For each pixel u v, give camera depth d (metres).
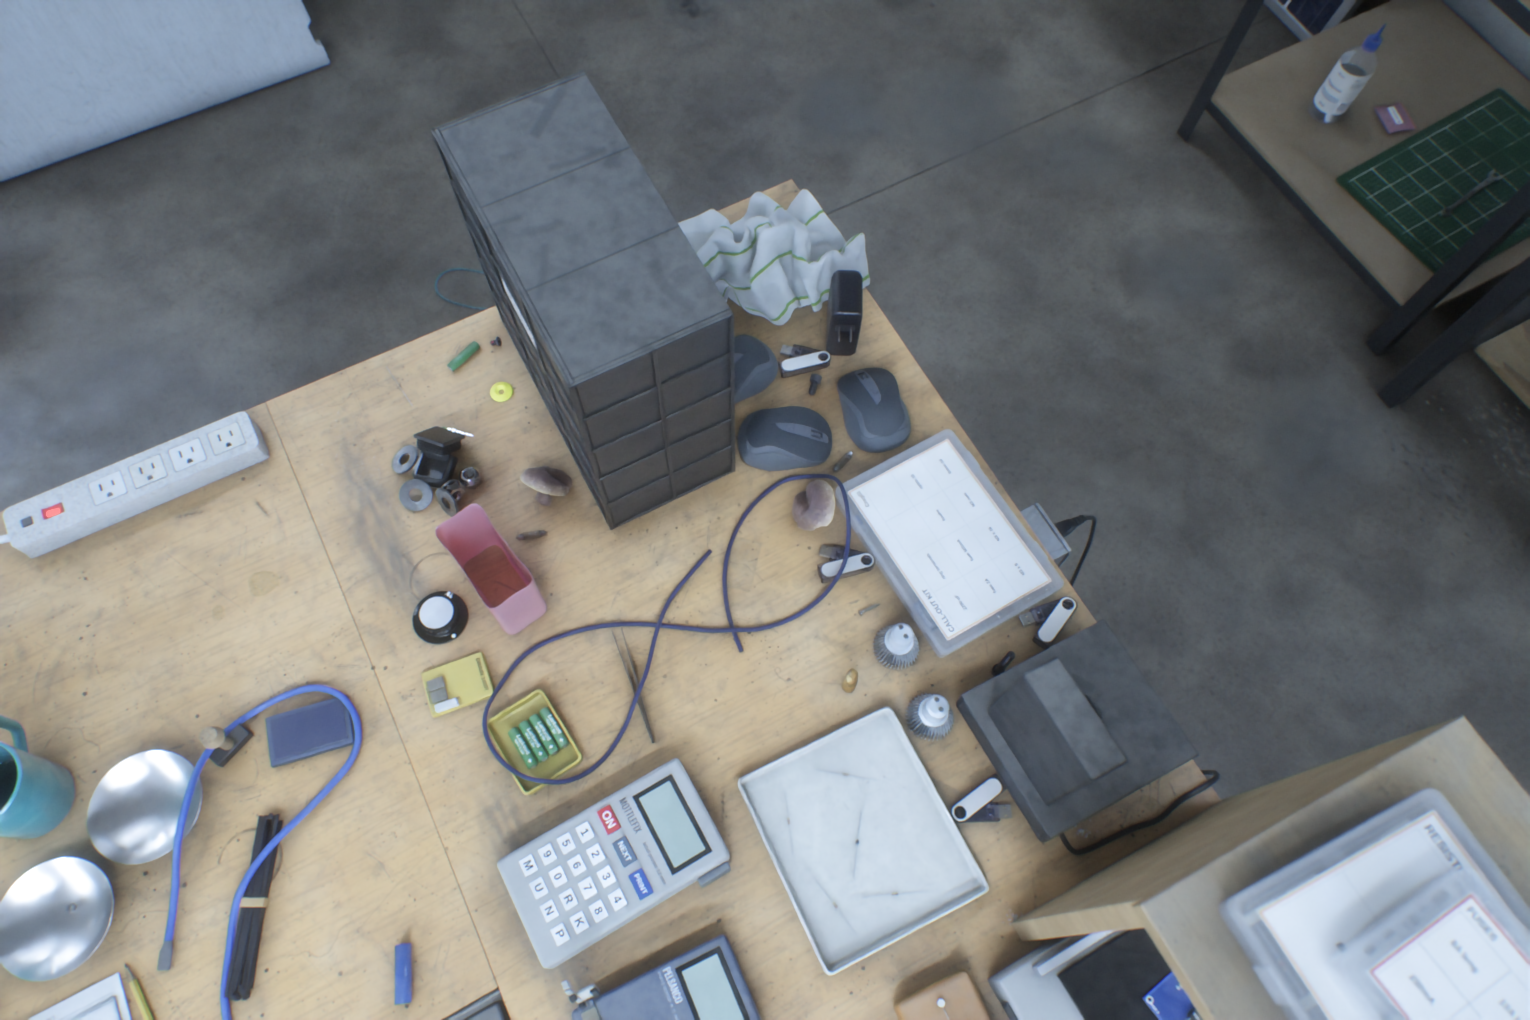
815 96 2.532
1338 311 2.288
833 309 1.184
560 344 0.903
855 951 1.004
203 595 1.148
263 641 1.128
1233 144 2.465
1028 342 2.265
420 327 2.288
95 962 1.009
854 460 1.206
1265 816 0.749
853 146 2.473
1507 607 2.032
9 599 1.148
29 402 2.220
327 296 2.319
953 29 2.610
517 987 0.997
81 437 2.188
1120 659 1.072
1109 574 2.060
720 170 2.449
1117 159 2.452
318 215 2.403
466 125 0.996
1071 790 0.936
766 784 1.064
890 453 1.210
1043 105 2.516
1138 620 2.024
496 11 2.641
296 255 2.361
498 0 2.655
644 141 2.483
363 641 1.127
